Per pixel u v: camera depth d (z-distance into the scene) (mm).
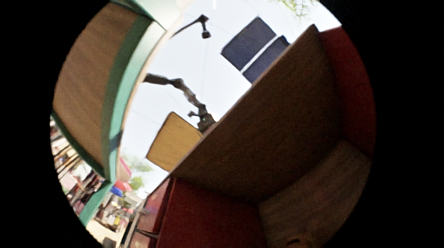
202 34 461
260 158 272
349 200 109
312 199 246
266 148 255
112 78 83
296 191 333
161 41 96
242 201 411
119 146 178
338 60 105
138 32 63
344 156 212
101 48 79
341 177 186
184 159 269
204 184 327
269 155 268
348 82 112
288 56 149
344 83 128
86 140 170
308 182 310
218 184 328
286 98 192
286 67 160
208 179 312
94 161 206
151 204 283
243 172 298
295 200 308
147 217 223
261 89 185
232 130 228
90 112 131
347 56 74
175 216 195
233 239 215
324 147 273
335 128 231
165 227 155
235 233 241
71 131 155
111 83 86
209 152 256
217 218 264
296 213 261
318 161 313
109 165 164
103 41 74
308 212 223
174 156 1971
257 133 232
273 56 1116
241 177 311
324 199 202
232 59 1158
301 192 309
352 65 75
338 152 247
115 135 142
